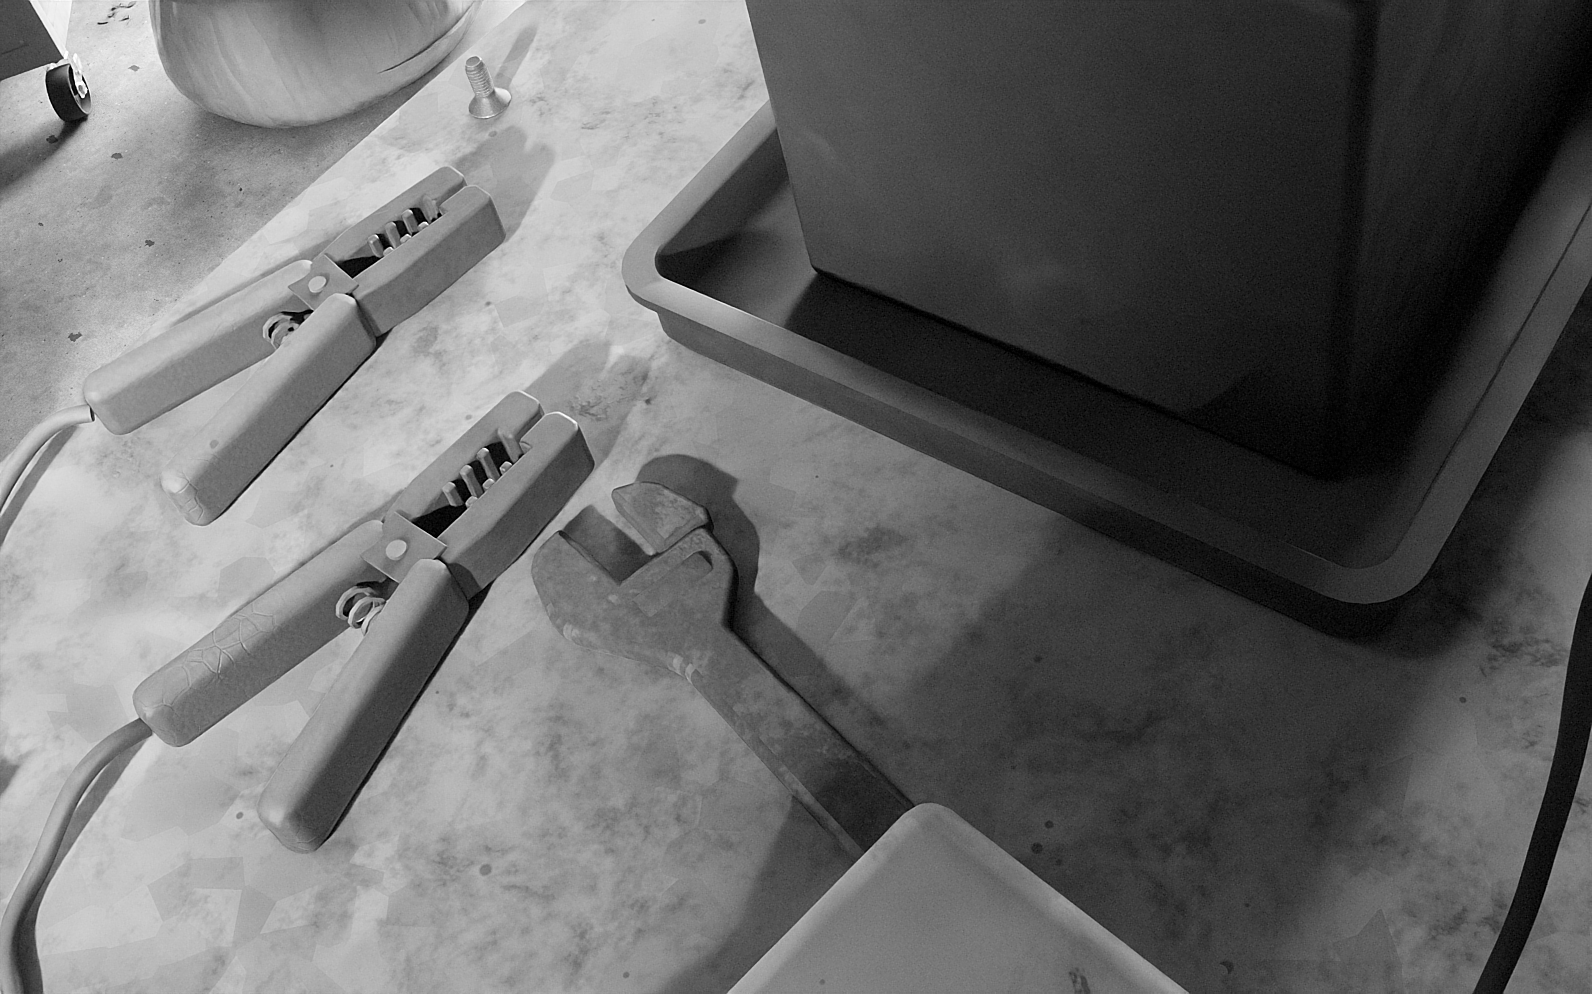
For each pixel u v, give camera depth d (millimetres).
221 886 449
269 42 1987
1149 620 446
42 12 2160
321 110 2071
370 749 456
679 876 427
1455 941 380
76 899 455
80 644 508
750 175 541
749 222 549
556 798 447
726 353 514
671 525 480
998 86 419
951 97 433
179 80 2090
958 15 409
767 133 541
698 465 505
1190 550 439
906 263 499
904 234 489
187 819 464
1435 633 428
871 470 492
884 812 417
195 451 512
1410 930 384
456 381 543
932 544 473
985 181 449
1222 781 415
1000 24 403
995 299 485
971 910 264
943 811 277
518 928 427
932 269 493
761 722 439
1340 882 394
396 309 554
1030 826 418
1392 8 344
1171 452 471
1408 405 466
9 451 1891
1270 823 406
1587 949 373
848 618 464
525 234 578
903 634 457
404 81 2083
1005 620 454
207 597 510
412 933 431
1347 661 428
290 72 2015
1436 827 397
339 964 429
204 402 560
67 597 520
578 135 604
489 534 477
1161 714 429
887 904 267
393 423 538
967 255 478
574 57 632
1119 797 418
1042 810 420
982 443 452
